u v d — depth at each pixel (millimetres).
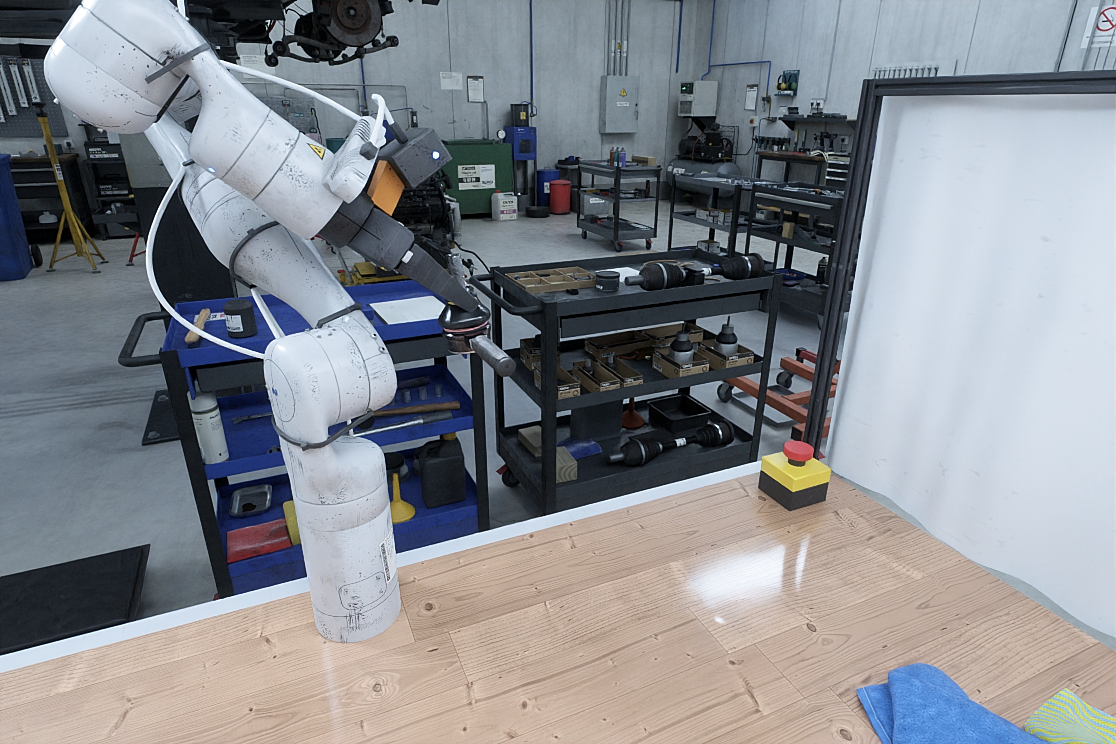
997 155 731
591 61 9379
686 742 581
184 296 2901
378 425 2002
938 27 6506
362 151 508
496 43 8753
